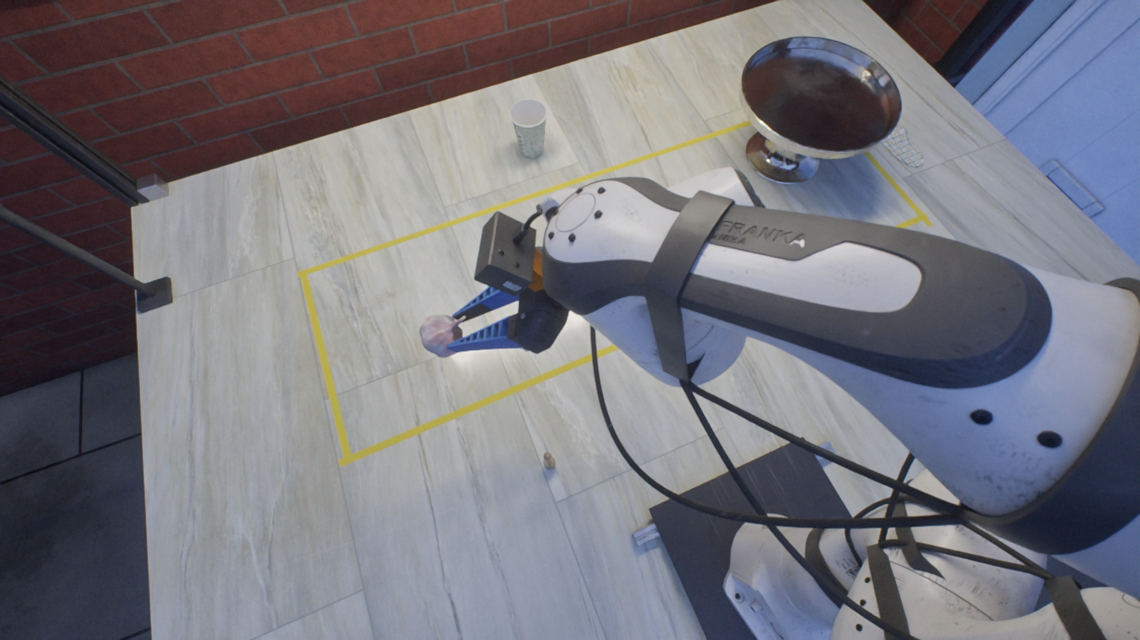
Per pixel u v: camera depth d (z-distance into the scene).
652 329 0.304
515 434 0.818
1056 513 0.156
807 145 0.872
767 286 0.205
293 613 0.712
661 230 0.253
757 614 0.678
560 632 0.701
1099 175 1.467
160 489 0.785
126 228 1.234
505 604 0.716
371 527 0.760
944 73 1.486
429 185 1.037
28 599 1.381
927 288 0.171
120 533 1.451
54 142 0.856
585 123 1.108
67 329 1.468
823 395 0.843
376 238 0.982
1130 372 0.145
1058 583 0.316
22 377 1.582
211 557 0.744
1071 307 0.160
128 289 1.419
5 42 0.823
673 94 1.144
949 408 0.167
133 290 1.430
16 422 1.591
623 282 0.258
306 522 0.763
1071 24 1.387
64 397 1.625
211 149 1.133
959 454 0.175
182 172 1.157
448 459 0.802
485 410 0.835
